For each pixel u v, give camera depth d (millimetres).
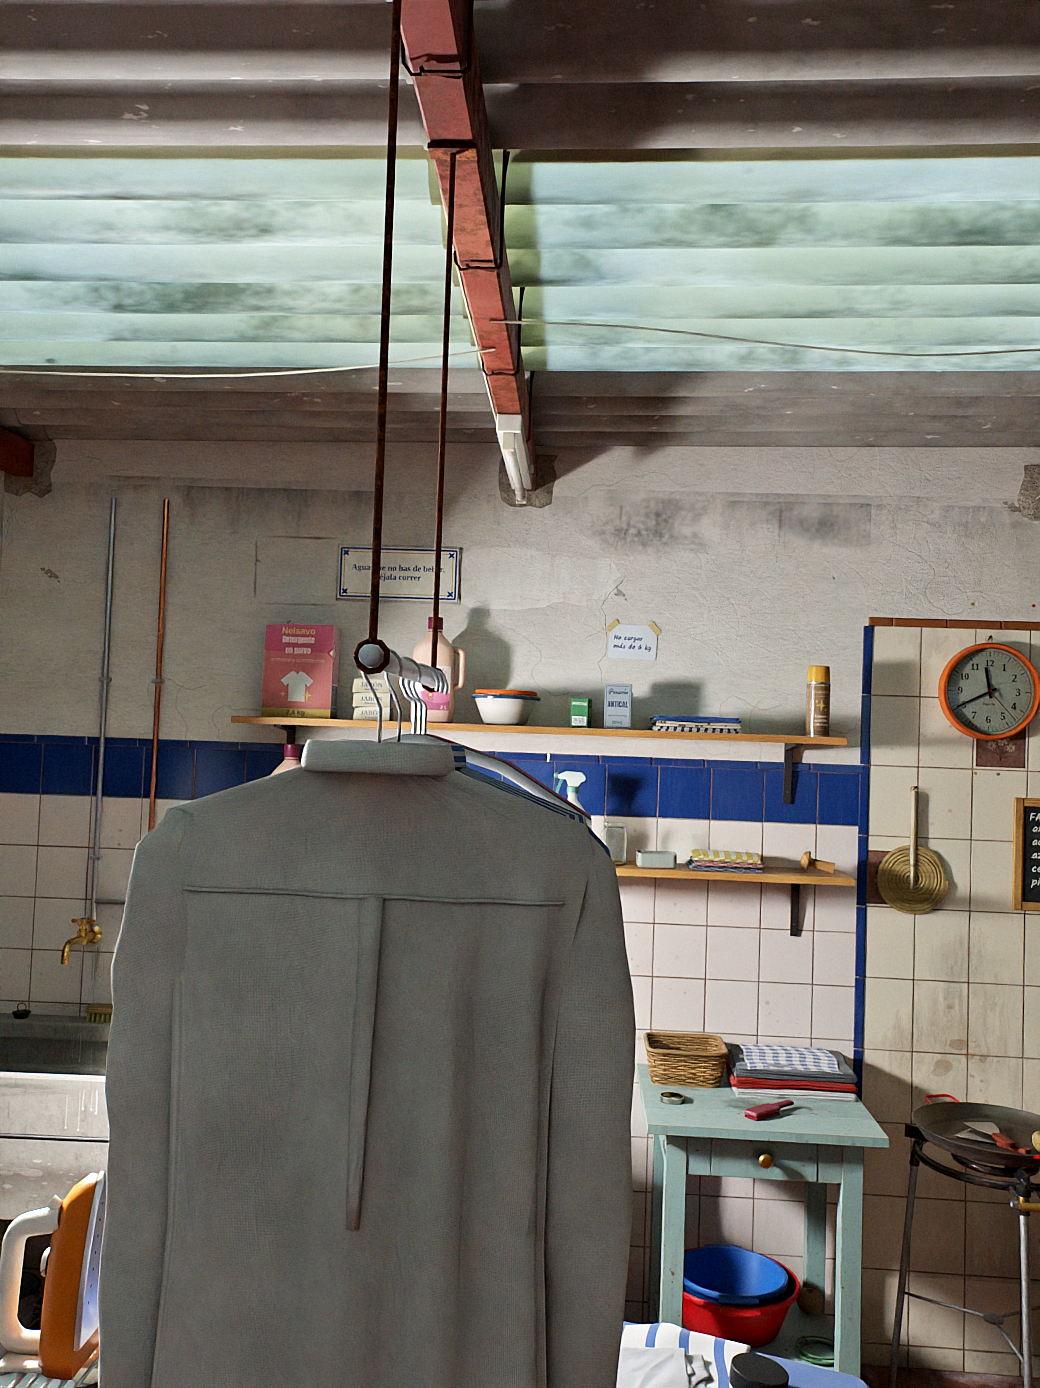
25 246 2257
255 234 2088
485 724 3505
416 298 2416
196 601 3559
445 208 1646
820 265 2200
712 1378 1623
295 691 3403
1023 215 2004
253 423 3348
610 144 1725
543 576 3510
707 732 3268
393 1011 1049
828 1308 3399
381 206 2047
